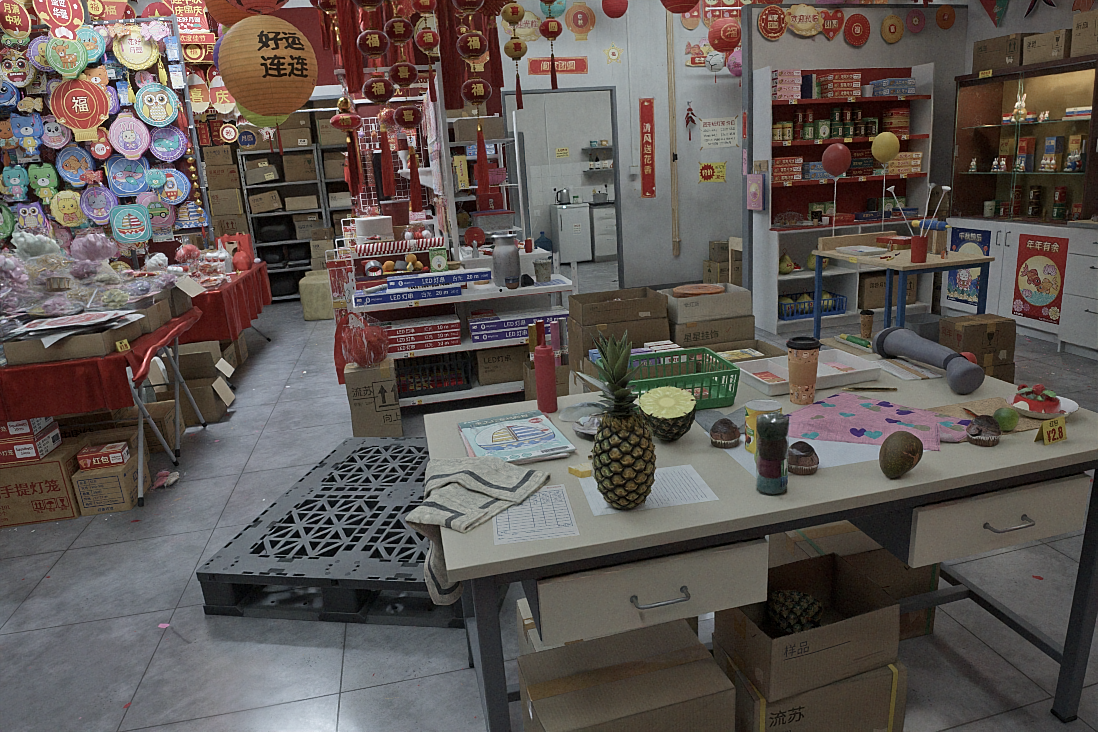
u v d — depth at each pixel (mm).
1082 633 1584
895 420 1618
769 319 5595
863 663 1550
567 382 4080
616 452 1237
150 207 5071
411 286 4031
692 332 3287
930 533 1383
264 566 2334
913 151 5731
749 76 5355
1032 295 4853
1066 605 2084
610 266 9796
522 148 8072
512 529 1255
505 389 4251
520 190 5350
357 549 2407
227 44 2915
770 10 5248
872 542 1936
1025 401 1571
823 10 5336
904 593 1959
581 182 10479
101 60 4894
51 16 4211
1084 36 4319
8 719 1907
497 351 4290
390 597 2370
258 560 2374
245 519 3045
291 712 1895
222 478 3499
